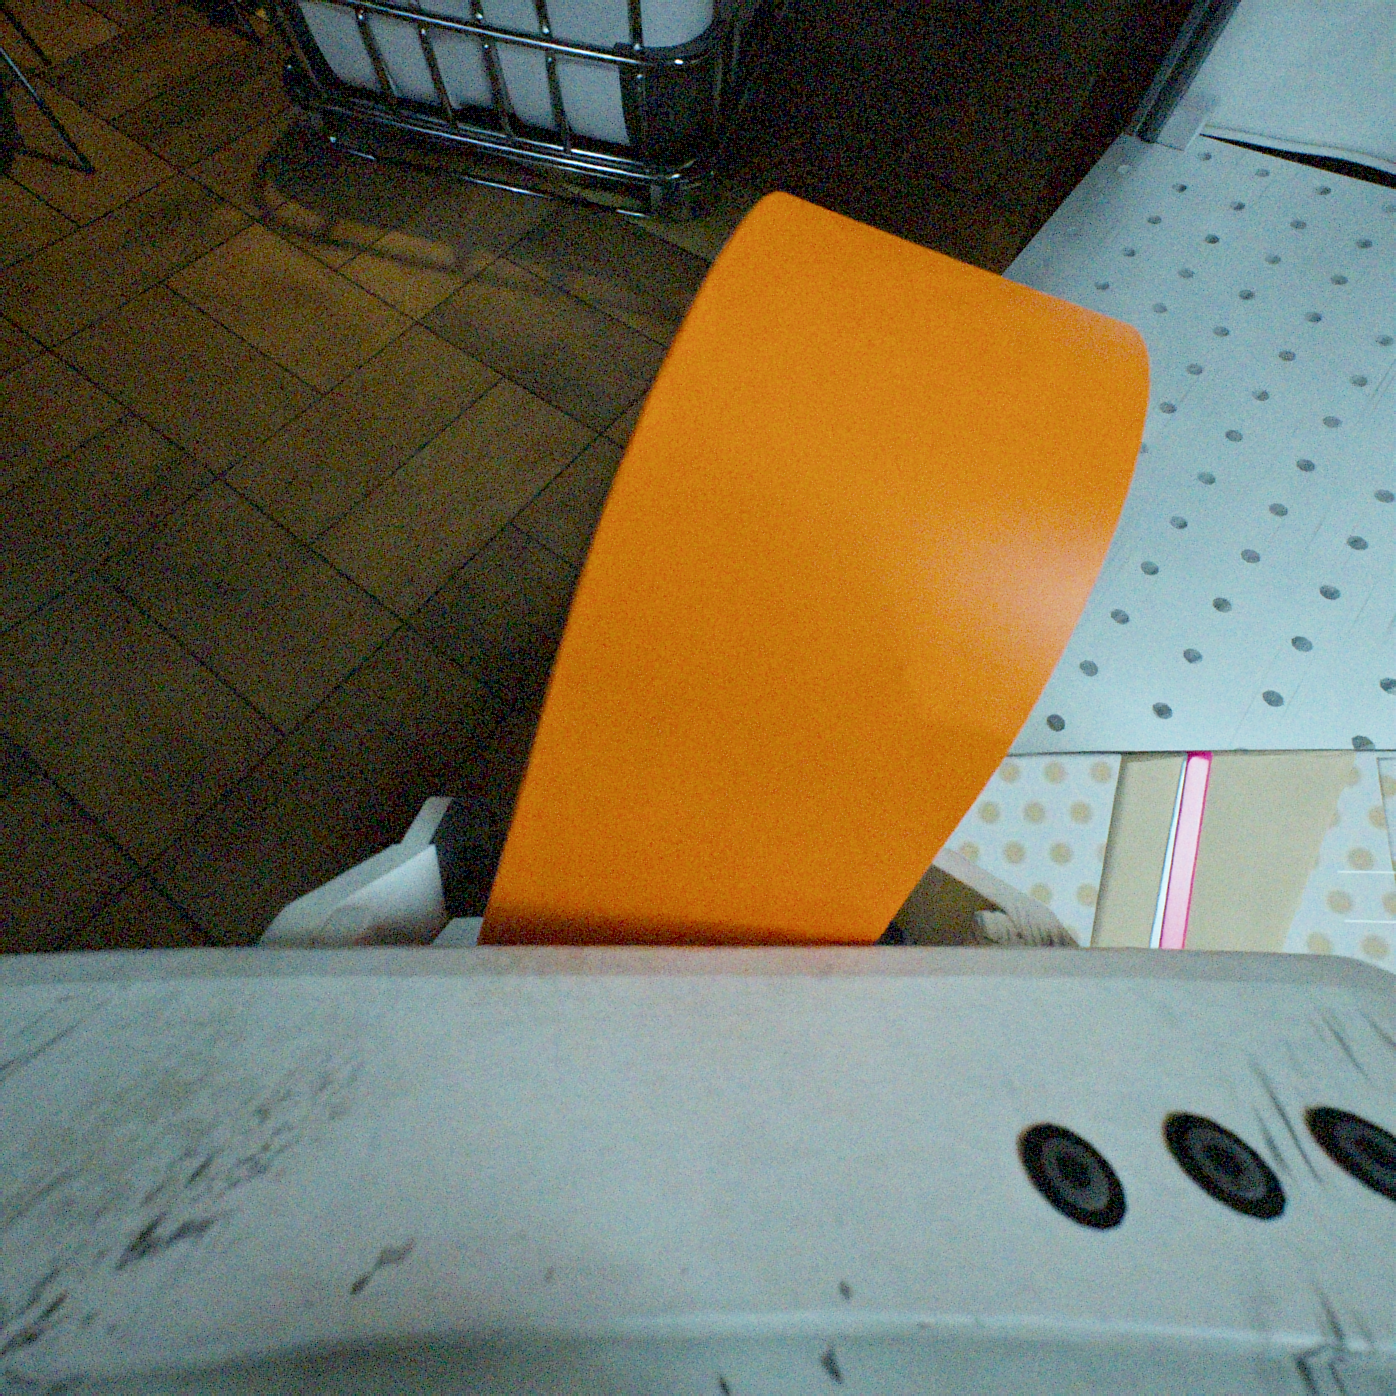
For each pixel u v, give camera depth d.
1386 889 0.263
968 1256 0.055
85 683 1.253
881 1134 0.063
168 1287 0.053
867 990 0.078
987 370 0.075
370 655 1.263
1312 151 0.617
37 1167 0.061
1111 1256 0.056
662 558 0.074
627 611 0.077
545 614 1.285
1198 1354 0.053
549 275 1.658
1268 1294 0.055
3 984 0.077
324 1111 0.064
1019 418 0.073
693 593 0.075
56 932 1.085
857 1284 0.053
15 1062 0.069
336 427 1.483
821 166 1.792
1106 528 0.071
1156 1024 0.075
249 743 1.199
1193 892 0.263
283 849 1.124
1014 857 0.266
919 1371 0.051
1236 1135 0.065
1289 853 0.264
